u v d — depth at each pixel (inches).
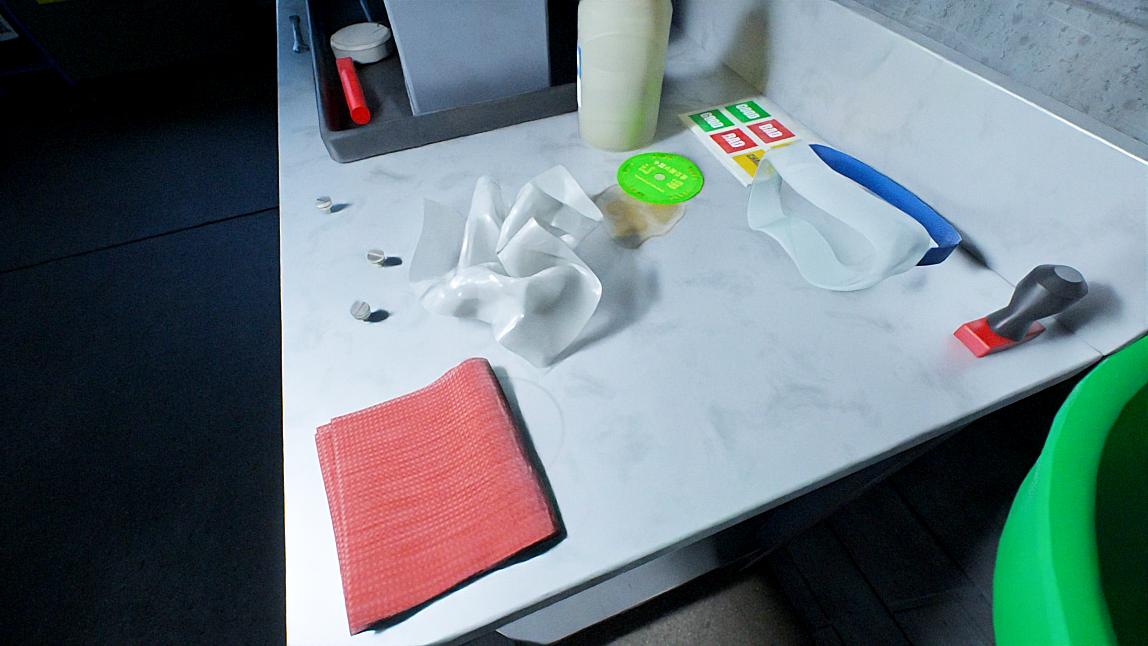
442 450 12.53
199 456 48.85
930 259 14.87
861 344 14.52
